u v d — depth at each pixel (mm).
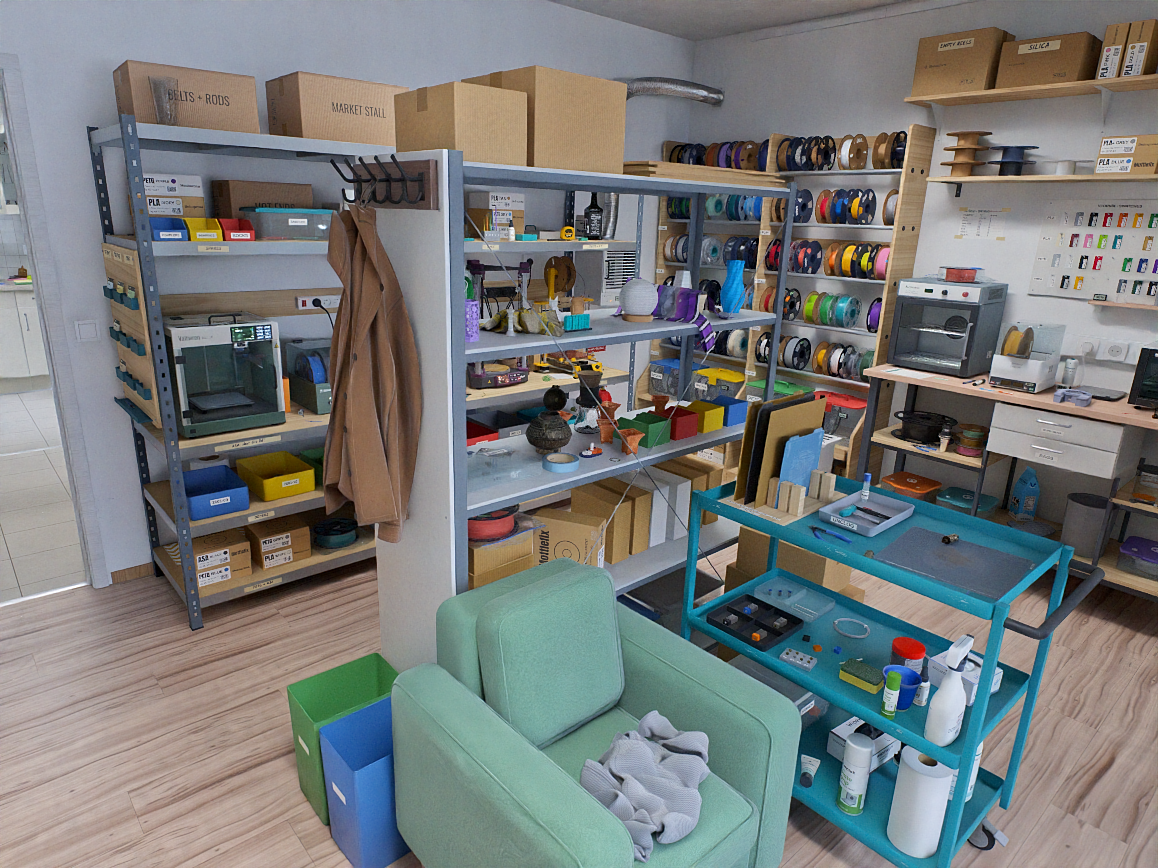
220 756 2190
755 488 1957
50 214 2715
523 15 3833
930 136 3686
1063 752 2320
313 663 2650
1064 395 3097
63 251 2767
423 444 1749
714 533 2602
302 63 3171
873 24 3857
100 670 2572
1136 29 2887
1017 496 3583
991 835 1914
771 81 4350
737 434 2436
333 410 1718
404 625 2006
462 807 1436
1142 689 2653
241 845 1888
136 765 2145
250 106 2616
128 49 2753
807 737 2086
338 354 1661
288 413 3132
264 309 3279
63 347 2828
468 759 1412
